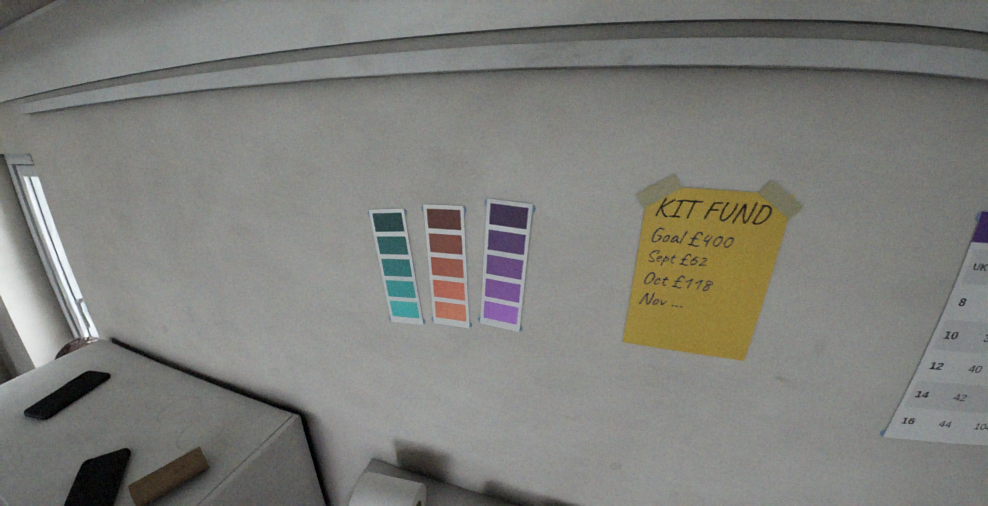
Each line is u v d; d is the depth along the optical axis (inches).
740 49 11.21
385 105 16.50
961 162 10.45
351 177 18.40
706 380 15.96
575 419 18.99
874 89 10.75
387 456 25.41
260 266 22.95
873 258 12.30
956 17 9.07
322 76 16.33
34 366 51.10
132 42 19.38
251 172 20.53
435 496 23.22
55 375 28.28
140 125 22.52
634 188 14.31
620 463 19.05
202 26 17.40
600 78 13.39
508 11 13.26
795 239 13.01
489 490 23.16
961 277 11.39
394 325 20.83
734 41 11.19
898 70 9.95
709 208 13.61
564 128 14.40
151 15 17.38
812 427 15.06
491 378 19.85
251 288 24.01
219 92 19.38
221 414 25.79
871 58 10.08
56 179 28.81
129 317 31.87
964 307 11.62
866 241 12.22
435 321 19.69
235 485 20.84
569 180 15.02
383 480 21.07
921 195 11.18
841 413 14.44
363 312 21.28
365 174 18.07
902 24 9.79
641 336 16.22
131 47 19.69
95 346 33.00
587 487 20.38
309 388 25.65
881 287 12.50
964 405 12.55
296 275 22.10
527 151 15.17
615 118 13.69
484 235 17.09
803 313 13.73
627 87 13.20
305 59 17.01
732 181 13.10
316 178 19.14
